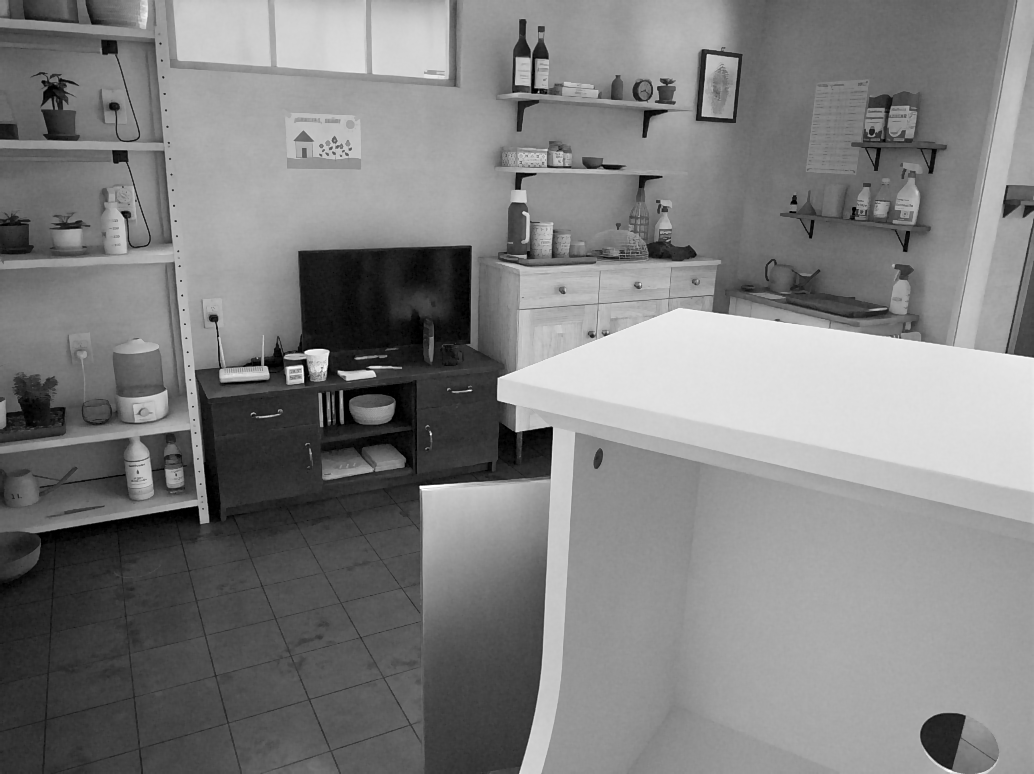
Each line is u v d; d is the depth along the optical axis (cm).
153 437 303.1
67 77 257.5
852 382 48.9
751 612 73.4
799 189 385.0
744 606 73.7
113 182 272.7
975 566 61.6
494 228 350.5
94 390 288.1
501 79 332.8
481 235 348.3
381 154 316.6
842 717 70.8
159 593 239.5
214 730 183.7
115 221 249.0
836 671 70.1
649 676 71.6
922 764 67.6
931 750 133.6
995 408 44.5
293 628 224.7
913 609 65.0
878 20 335.5
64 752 174.6
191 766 172.5
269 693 197.2
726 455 42.4
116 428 265.5
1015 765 63.2
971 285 317.6
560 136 354.0
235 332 307.6
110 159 250.9
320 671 206.4
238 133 288.3
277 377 296.0
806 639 71.0
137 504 276.2
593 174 368.0
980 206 306.2
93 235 274.2
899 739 68.2
